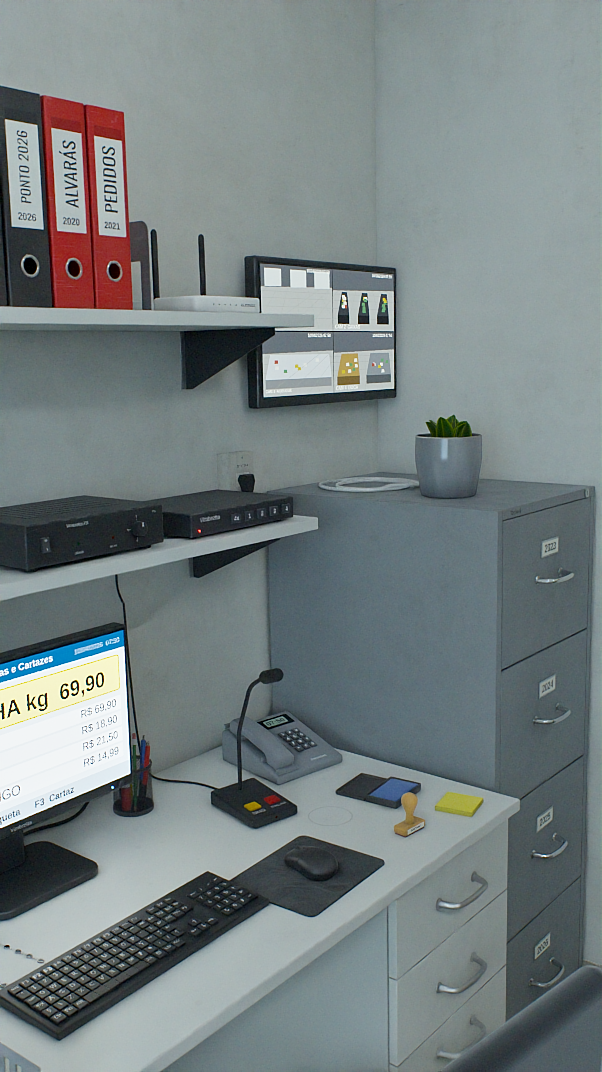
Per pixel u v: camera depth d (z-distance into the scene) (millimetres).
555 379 2525
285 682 2552
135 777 2077
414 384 2780
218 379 2371
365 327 2667
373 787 2194
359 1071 1944
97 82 2037
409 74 2659
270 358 2395
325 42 2556
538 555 2275
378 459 2888
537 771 2368
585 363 2472
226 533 2036
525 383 2576
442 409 2736
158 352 2223
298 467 2621
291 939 1635
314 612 2461
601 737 2582
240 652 2513
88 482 2108
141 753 2123
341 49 2606
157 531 1892
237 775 2279
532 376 2562
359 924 1711
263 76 2397
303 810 2097
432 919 1936
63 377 2037
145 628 2265
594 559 2527
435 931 1949
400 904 1843
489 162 2554
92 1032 1420
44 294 1629
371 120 2726
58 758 1862
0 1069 1304
